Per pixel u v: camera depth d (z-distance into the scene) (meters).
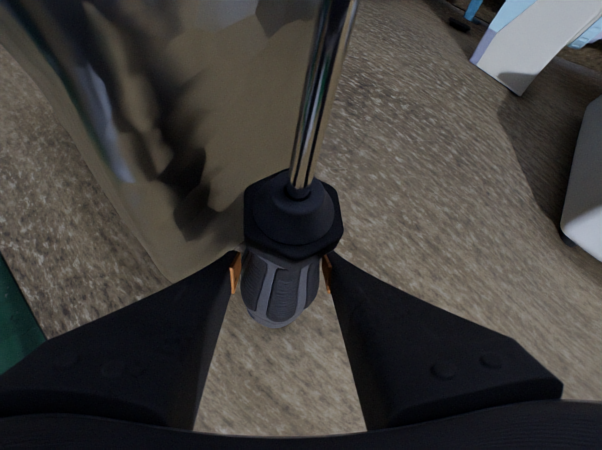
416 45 0.362
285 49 0.090
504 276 0.199
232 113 0.093
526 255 0.211
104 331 0.053
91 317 0.152
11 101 0.229
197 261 0.150
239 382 0.149
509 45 0.317
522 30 0.299
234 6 0.060
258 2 0.064
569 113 0.356
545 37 0.290
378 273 0.189
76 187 0.192
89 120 0.060
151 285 0.167
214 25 0.061
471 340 0.051
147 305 0.067
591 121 0.288
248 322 0.165
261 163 0.132
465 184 0.237
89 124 0.061
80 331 0.051
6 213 0.173
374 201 0.215
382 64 0.314
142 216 0.098
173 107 0.072
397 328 0.059
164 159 0.083
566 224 0.205
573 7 0.268
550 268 0.208
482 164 0.255
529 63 0.313
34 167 0.196
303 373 0.155
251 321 0.166
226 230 0.157
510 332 0.177
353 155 0.234
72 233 0.174
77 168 0.200
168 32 0.054
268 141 0.124
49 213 0.179
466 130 0.276
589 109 0.320
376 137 0.248
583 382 0.164
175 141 0.082
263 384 0.150
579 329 0.183
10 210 0.175
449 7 0.695
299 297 0.119
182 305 0.069
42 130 0.215
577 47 0.293
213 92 0.079
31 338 0.834
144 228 0.105
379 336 0.057
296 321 0.169
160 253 0.123
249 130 0.107
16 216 0.173
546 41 0.291
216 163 0.106
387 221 0.208
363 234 0.201
